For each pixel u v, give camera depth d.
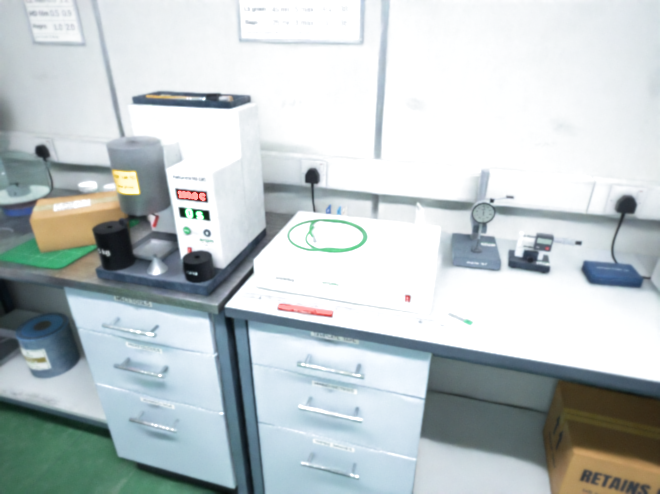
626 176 1.253
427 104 1.312
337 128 1.417
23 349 1.755
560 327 1.007
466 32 1.203
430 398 1.728
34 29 1.551
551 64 1.183
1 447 1.756
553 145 1.269
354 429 1.178
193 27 1.399
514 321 1.027
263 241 1.400
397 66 1.288
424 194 1.384
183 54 1.447
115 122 1.633
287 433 1.260
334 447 1.231
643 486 1.200
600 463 1.211
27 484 1.616
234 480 1.449
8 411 1.920
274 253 1.133
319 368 1.056
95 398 1.719
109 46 1.505
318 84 1.372
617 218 1.309
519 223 1.395
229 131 1.169
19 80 1.665
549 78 1.198
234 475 1.444
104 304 1.227
